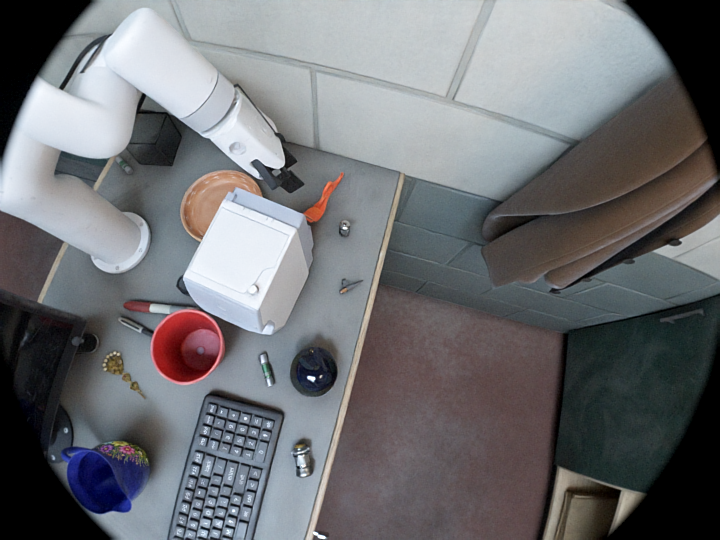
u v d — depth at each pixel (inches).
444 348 58.49
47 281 22.00
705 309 31.05
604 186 14.22
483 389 56.66
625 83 14.55
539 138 19.98
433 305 60.85
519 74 16.32
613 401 42.17
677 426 29.97
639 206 13.86
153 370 20.84
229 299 14.99
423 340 58.67
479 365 57.95
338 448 52.07
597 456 41.44
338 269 24.03
